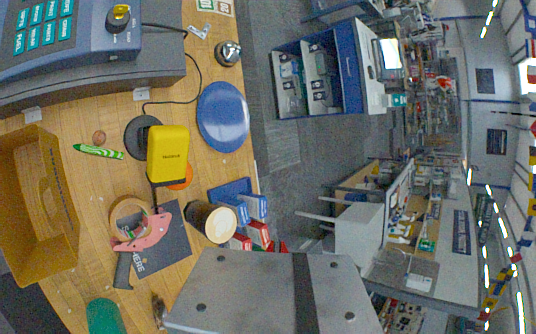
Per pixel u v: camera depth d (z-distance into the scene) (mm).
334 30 1376
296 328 99
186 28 493
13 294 595
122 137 425
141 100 446
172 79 423
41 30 171
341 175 3191
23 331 580
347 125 3229
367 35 1360
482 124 8582
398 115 5961
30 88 204
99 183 396
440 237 2208
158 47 364
